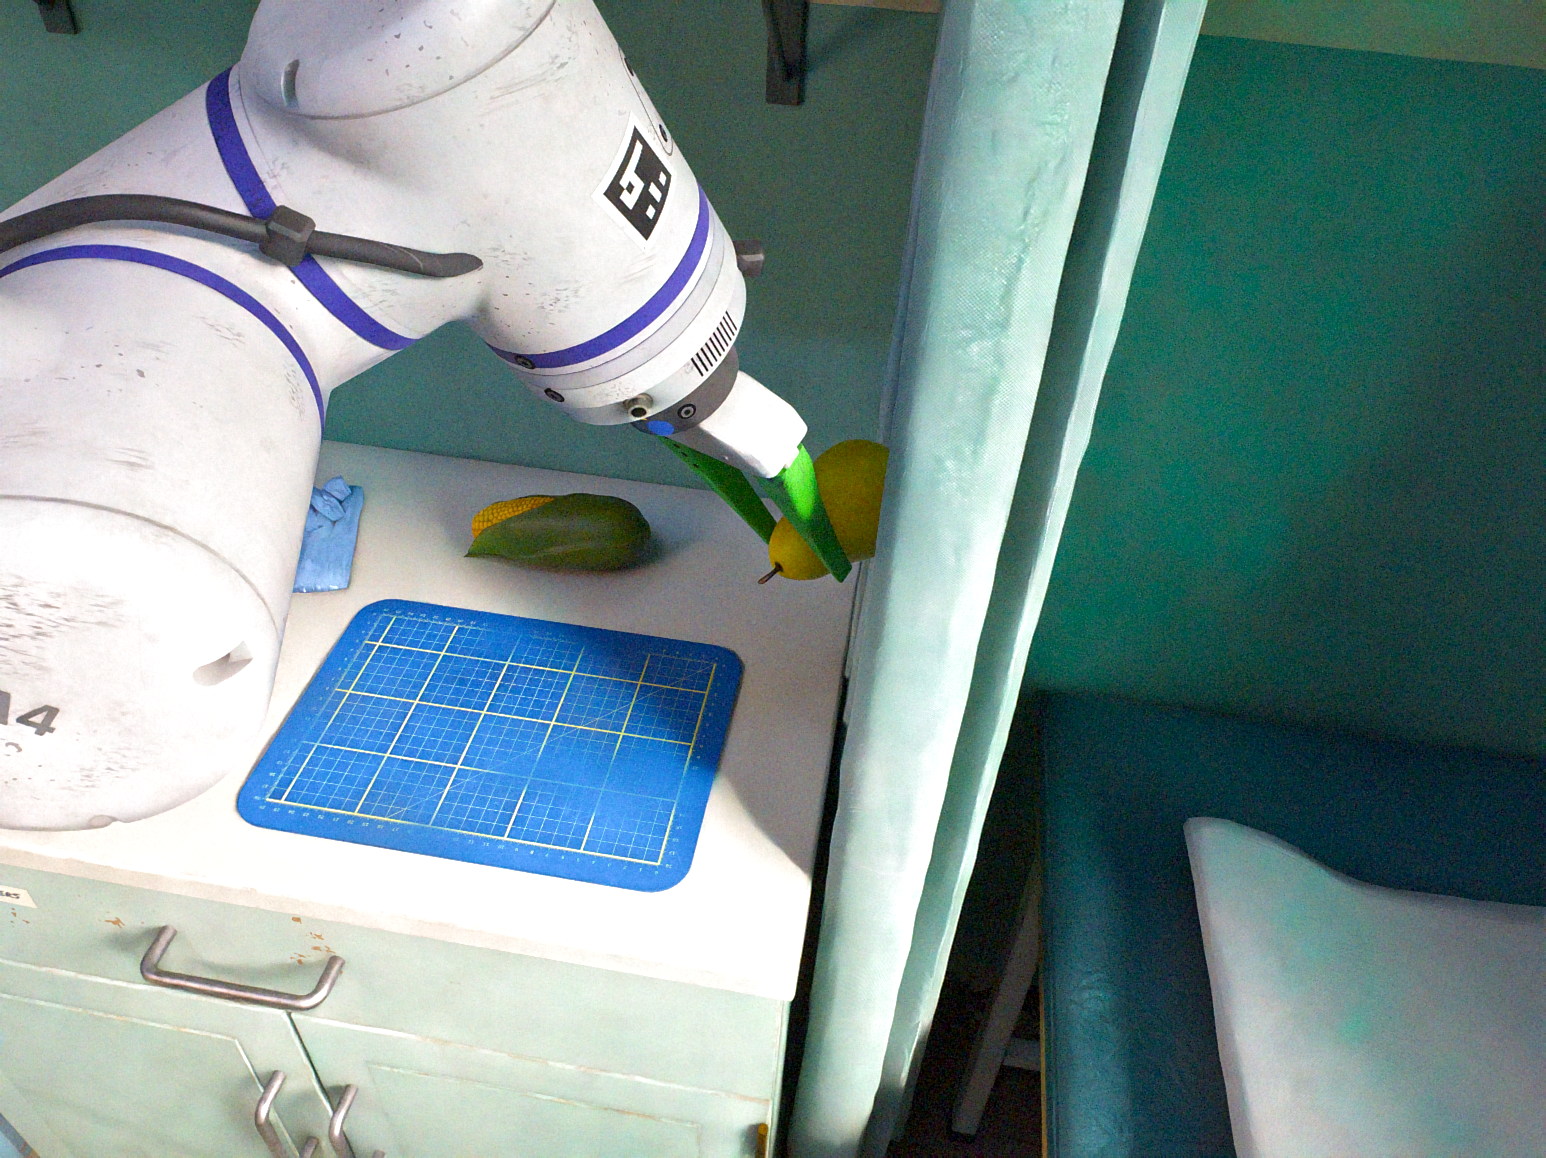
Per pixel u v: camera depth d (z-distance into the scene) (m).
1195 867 0.841
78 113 0.885
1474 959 0.838
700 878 0.708
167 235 0.323
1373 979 0.807
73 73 0.865
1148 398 0.893
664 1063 0.779
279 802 0.735
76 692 0.247
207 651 0.248
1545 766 1.010
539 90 0.327
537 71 0.324
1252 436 0.899
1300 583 0.982
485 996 0.759
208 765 0.269
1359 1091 0.724
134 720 0.256
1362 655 1.021
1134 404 0.898
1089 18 0.356
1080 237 0.433
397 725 0.789
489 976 0.741
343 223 0.339
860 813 0.629
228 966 0.792
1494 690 1.022
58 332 0.273
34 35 0.850
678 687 0.828
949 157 0.389
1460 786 0.988
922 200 0.404
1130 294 0.841
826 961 0.747
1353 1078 0.730
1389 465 0.896
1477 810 0.968
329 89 0.310
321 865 0.704
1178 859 0.916
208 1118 0.974
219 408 0.284
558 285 0.373
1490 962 0.837
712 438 0.479
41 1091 0.997
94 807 0.271
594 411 0.437
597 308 0.385
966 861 0.758
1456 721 1.052
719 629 0.880
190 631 0.244
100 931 0.790
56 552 0.227
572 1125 0.861
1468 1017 0.801
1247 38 0.721
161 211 0.310
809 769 0.778
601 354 0.402
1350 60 0.719
